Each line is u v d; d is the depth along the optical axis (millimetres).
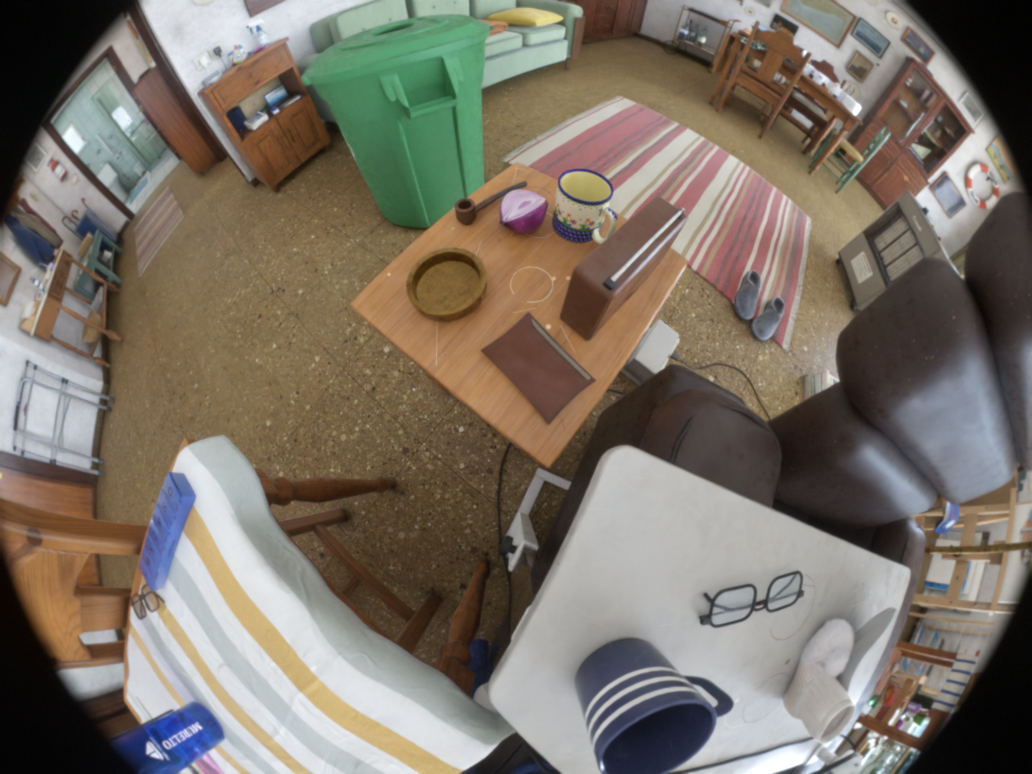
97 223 839
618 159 1298
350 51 443
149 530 165
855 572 192
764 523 216
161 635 140
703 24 1649
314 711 153
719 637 188
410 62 469
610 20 1783
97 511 670
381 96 545
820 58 1025
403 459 903
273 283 1075
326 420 927
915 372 138
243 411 923
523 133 1348
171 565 178
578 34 1341
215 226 1211
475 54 558
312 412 932
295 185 1260
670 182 1268
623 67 1782
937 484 172
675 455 308
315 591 218
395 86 510
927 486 198
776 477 294
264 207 1223
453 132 768
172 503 179
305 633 178
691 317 1057
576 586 206
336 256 1106
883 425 200
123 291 1123
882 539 316
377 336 1010
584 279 307
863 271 992
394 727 158
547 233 459
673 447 312
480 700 236
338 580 786
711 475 289
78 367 627
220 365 970
